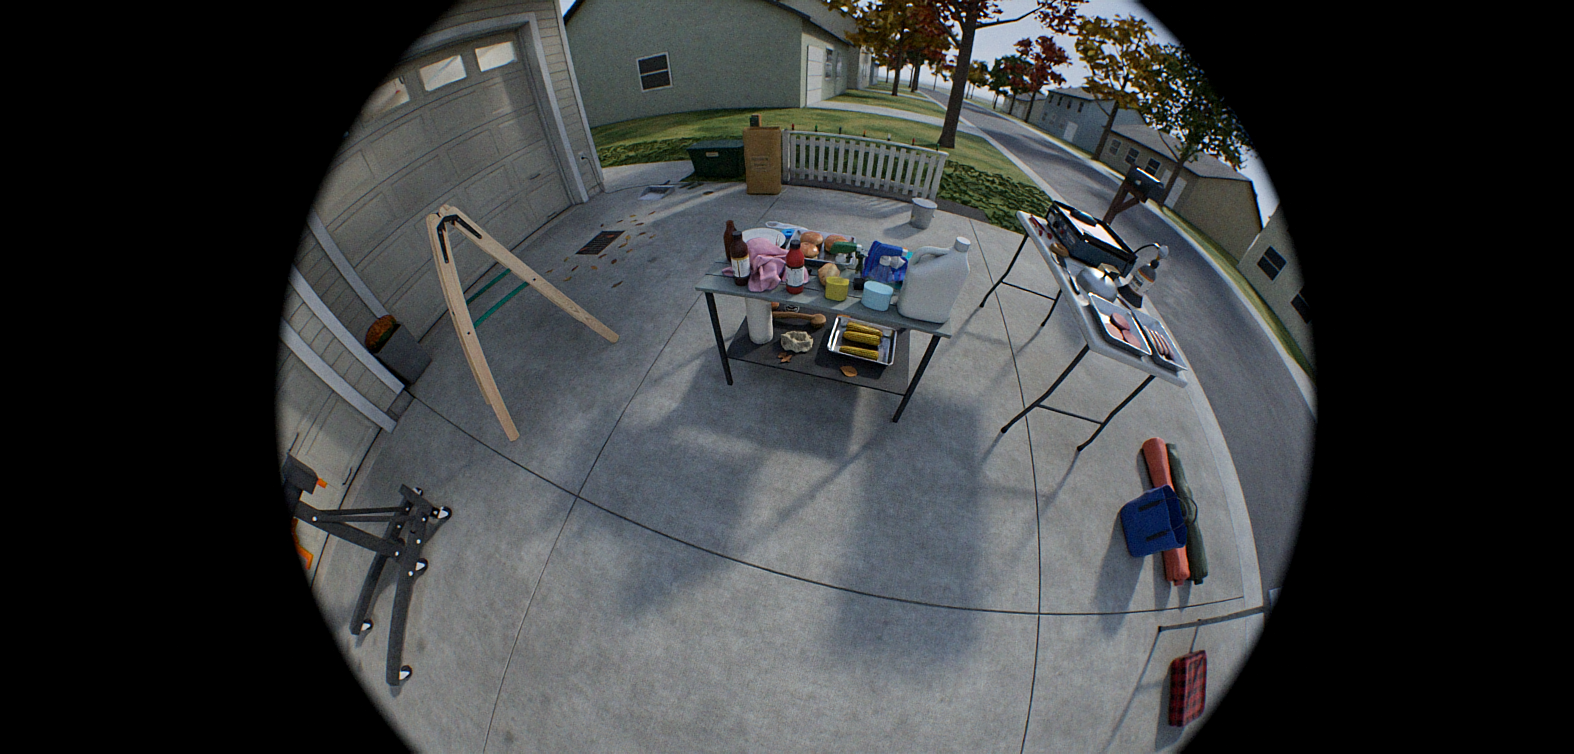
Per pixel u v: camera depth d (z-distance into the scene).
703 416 1.512
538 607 0.948
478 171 1.941
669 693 0.833
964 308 2.039
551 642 0.876
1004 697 0.790
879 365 1.417
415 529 0.901
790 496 1.297
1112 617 0.890
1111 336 0.806
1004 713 0.751
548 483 1.272
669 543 1.165
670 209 2.960
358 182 0.820
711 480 1.329
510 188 2.401
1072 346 1.884
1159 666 0.677
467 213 2.025
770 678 0.892
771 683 0.881
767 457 1.397
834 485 1.327
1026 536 1.165
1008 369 1.725
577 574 1.054
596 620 0.959
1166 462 1.187
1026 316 2.040
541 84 1.983
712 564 1.128
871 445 1.436
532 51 1.637
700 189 3.293
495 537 1.087
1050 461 1.372
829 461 1.390
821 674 0.902
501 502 1.189
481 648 0.785
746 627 0.997
